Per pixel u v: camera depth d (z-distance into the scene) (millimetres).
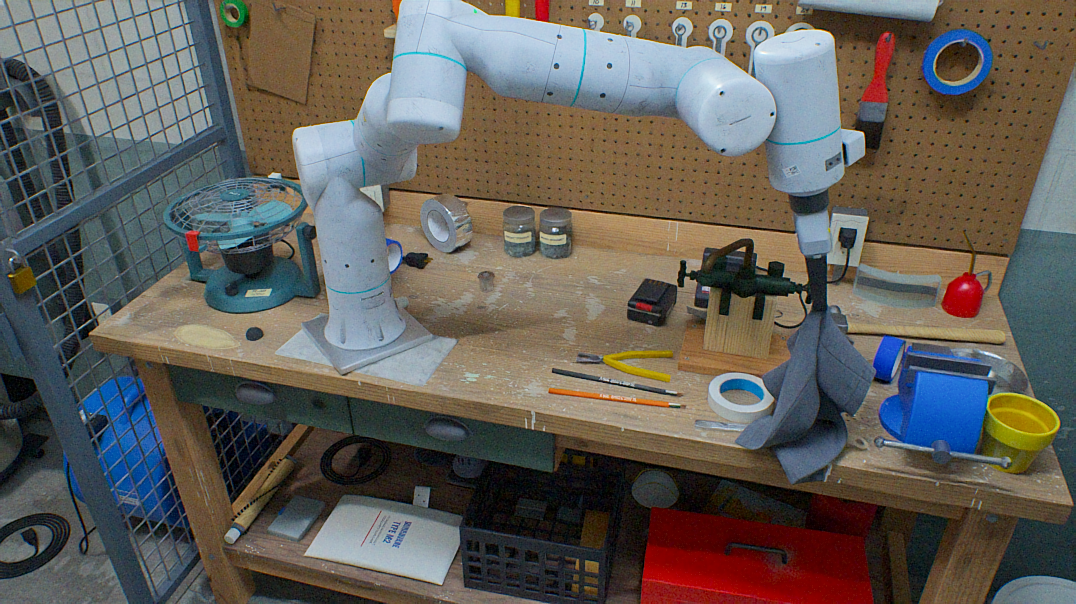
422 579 1918
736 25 1606
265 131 2050
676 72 1112
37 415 2877
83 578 2265
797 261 1829
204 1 1919
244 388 1687
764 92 1012
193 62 1935
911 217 1702
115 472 2175
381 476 2233
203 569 2284
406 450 2321
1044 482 1268
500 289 1797
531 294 1776
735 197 1788
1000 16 1471
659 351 1564
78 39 2097
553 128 1826
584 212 1917
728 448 1359
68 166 2233
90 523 2438
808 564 1723
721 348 1540
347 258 1485
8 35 2154
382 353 1567
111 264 2490
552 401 1460
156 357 1654
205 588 2229
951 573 1424
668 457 1494
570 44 1065
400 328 1619
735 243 1364
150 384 1782
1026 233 1676
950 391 1222
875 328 1606
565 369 1541
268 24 1864
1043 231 1664
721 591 1668
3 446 2497
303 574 2023
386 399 1529
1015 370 1453
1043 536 2041
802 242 1118
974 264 1719
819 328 1233
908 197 1682
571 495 2124
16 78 2142
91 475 1777
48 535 2401
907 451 1333
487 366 1554
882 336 1616
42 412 2891
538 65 1059
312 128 1401
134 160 2252
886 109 1566
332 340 1589
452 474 2190
